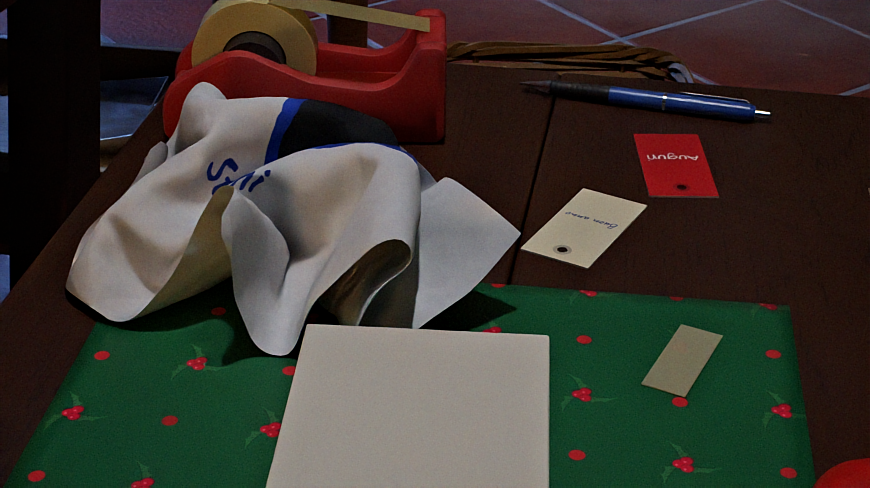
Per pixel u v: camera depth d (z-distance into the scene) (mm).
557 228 731
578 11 2266
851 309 674
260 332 638
